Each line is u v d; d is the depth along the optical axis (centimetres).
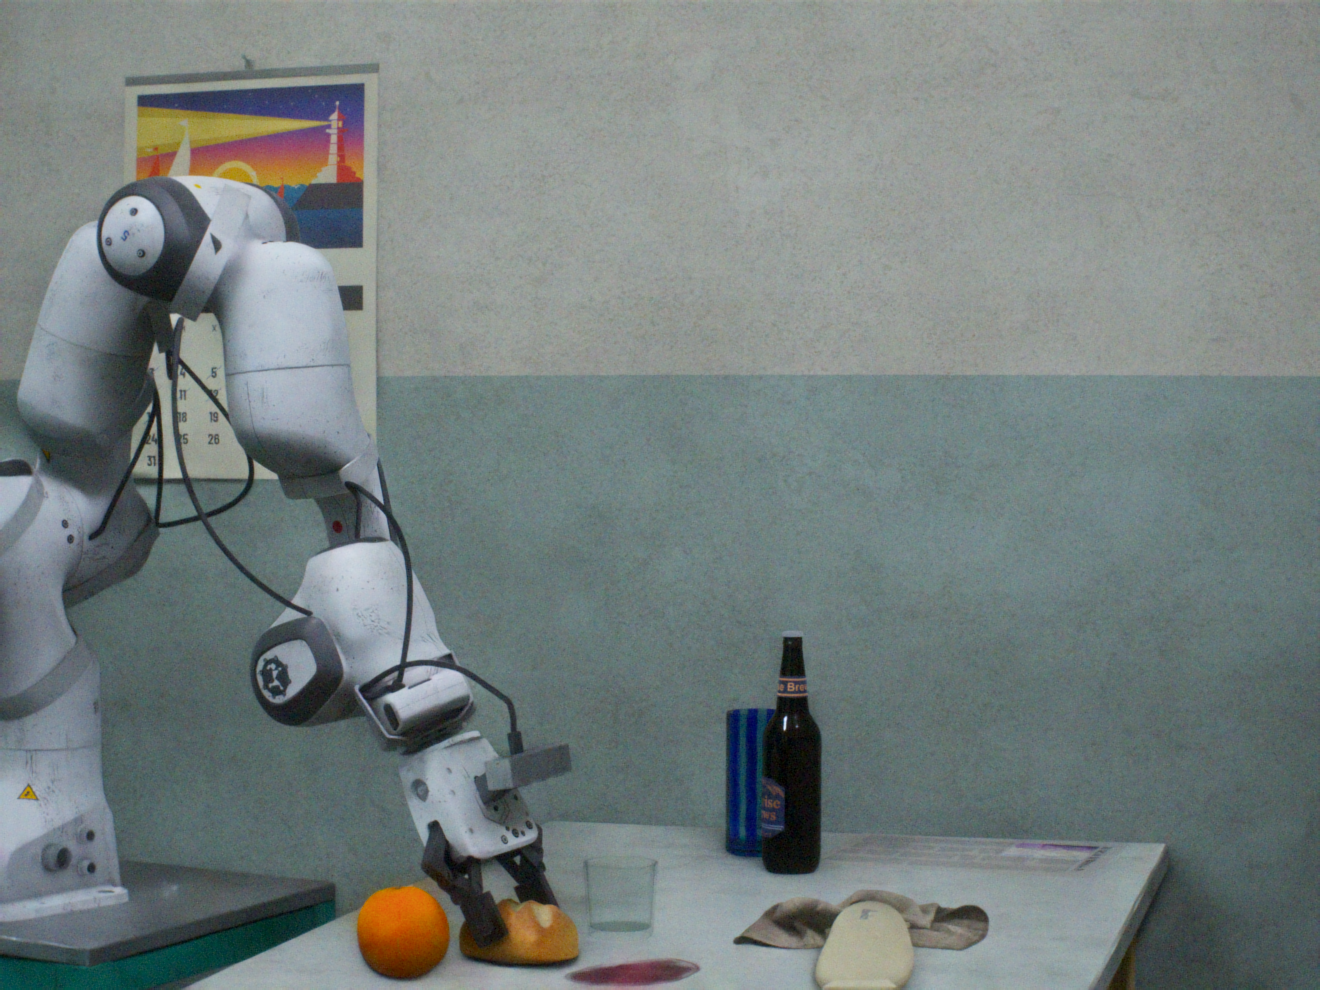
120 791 316.6
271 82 308.4
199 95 310.9
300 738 309.9
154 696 315.0
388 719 218.9
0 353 319.6
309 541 308.9
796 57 291.9
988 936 230.7
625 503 298.5
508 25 300.8
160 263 222.5
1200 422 281.0
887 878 261.1
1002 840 284.2
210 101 310.5
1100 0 282.6
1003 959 220.5
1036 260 285.4
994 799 288.1
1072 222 284.2
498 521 302.6
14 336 319.0
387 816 307.3
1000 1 285.6
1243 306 279.5
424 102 303.8
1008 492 286.8
